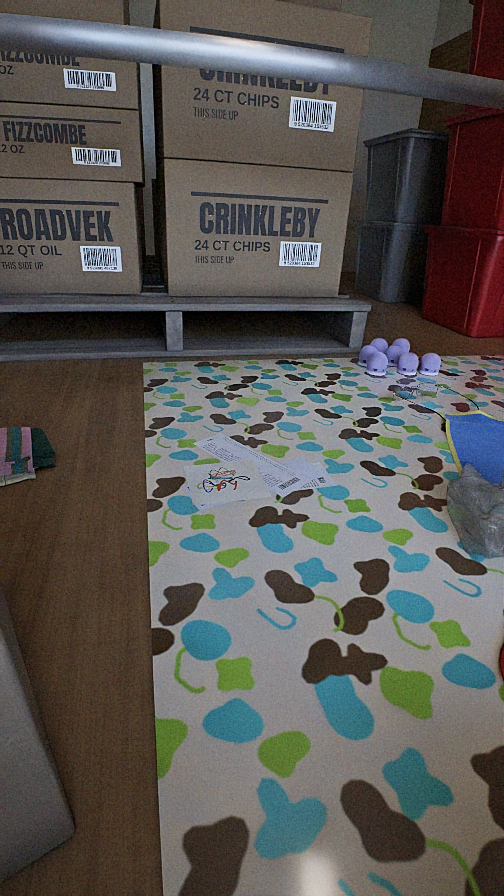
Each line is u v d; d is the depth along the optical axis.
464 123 1.321
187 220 1.016
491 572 0.458
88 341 1.114
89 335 1.226
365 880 0.235
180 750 0.293
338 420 0.784
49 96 0.880
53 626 0.378
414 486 0.601
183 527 0.502
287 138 0.983
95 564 0.447
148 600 0.409
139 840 0.249
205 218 1.023
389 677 0.347
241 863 0.240
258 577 0.439
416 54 2.427
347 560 0.466
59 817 0.232
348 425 0.767
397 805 0.268
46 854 0.240
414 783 0.280
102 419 0.750
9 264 1.014
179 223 1.015
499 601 0.423
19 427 0.663
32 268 1.027
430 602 0.419
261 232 1.067
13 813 0.208
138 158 0.962
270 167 1.004
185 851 0.244
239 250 1.075
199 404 0.819
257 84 0.921
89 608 0.398
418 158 1.653
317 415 0.799
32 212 0.973
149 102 2.277
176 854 0.242
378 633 0.385
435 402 0.885
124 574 0.437
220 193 1.005
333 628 0.388
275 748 0.297
